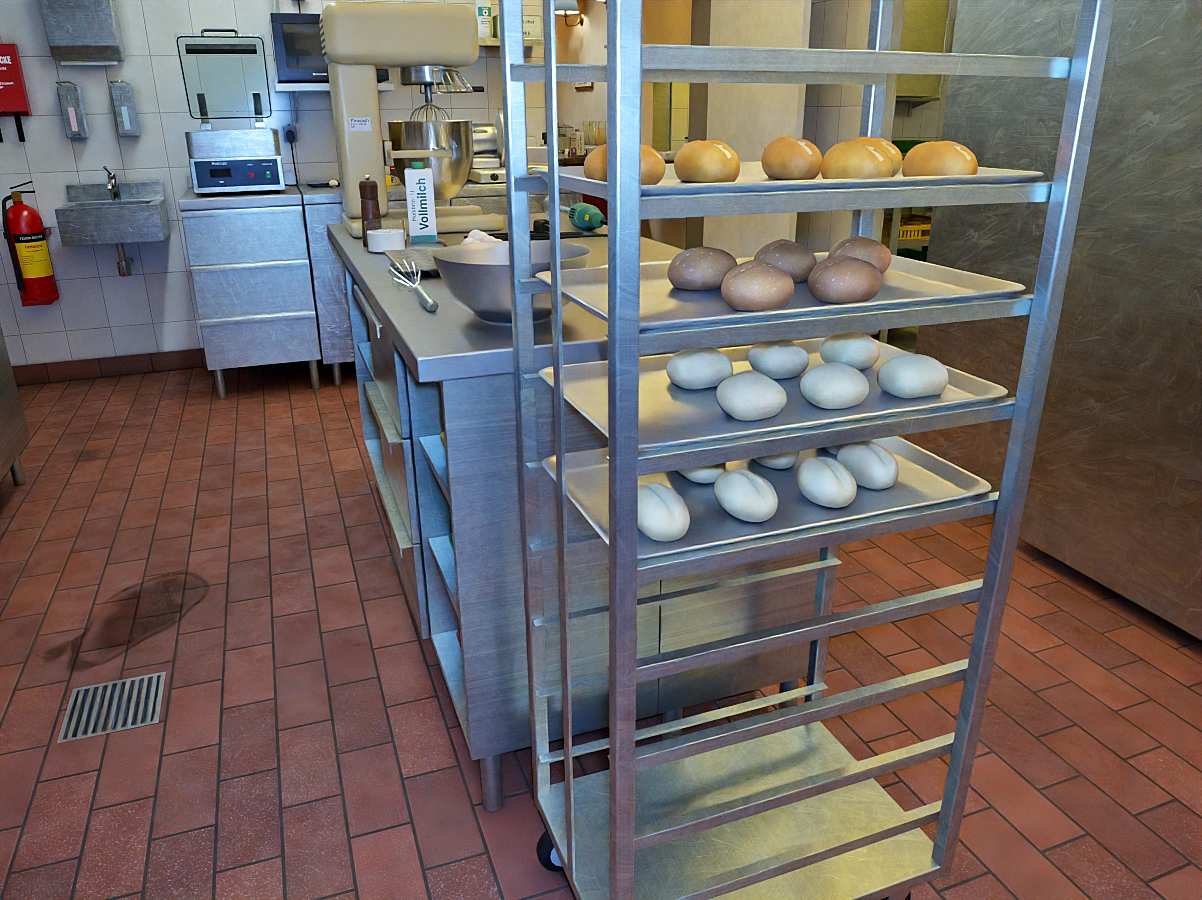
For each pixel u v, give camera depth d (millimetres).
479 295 1357
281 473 3174
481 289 1348
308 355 4034
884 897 1289
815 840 1367
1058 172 952
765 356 1171
